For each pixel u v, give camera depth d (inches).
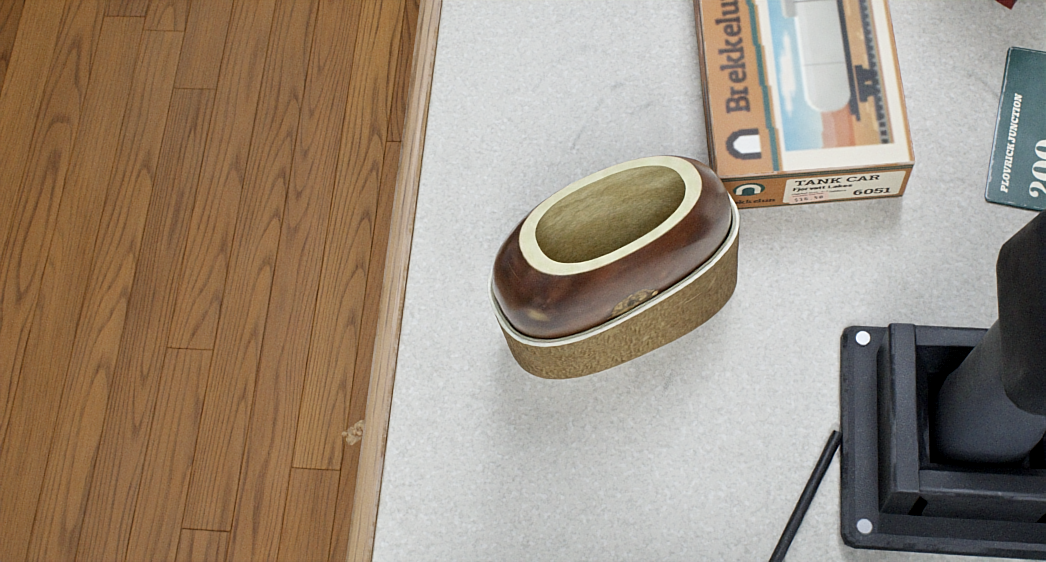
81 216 69.51
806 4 26.42
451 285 26.56
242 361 65.63
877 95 25.52
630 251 22.36
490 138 27.72
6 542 63.27
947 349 23.19
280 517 62.50
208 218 68.78
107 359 66.33
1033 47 27.36
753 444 24.80
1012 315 18.76
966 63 27.37
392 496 25.06
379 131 69.78
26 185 70.51
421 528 24.78
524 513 24.71
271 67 71.87
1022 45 27.40
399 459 25.32
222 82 71.80
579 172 27.24
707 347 25.59
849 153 25.12
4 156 71.31
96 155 70.81
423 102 28.19
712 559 24.08
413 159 27.68
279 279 67.11
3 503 64.01
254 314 66.52
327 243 67.62
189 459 63.98
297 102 70.90
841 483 24.09
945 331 23.23
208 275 67.56
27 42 73.94
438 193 27.36
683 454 24.85
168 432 64.59
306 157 69.60
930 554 23.77
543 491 24.83
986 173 26.41
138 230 68.89
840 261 26.00
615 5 28.66
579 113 27.75
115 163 70.52
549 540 24.48
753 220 26.49
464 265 26.70
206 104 71.37
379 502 25.07
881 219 26.25
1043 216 18.44
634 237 25.51
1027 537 23.26
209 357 65.87
